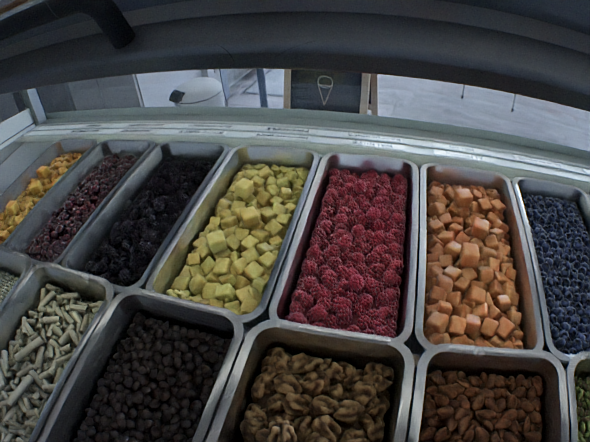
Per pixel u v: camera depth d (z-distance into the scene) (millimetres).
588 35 139
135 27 165
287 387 341
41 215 623
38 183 678
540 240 499
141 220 598
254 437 320
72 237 581
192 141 729
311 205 564
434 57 128
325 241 540
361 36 135
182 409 335
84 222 618
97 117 913
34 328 413
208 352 385
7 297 409
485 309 421
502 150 657
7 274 511
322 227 562
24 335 399
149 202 642
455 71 130
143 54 156
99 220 581
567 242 489
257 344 373
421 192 570
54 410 299
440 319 420
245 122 796
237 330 372
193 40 151
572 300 419
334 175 654
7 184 715
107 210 599
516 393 310
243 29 148
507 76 123
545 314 387
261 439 311
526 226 499
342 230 546
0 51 239
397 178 632
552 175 571
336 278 496
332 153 661
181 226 550
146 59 158
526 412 292
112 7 141
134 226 578
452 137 710
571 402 266
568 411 263
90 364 353
